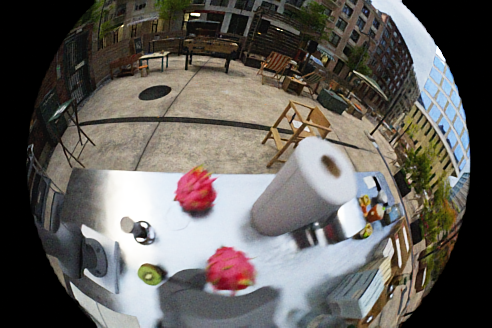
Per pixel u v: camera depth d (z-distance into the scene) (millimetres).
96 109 1428
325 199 156
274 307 73
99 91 1756
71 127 983
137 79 2322
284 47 4783
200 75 2945
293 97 3493
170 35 3552
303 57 5160
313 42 3515
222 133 1827
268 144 1938
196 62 3669
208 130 1794
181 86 2398
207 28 3684
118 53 2119
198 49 2656
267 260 286
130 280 153
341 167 198
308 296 232
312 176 165
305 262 298
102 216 208
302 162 176
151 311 123
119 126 1404
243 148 1761
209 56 4527
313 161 184
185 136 1627
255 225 334
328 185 164
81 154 922
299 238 340
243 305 65
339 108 3939
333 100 3655
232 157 1627
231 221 328
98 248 141
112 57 1922
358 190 538
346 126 3630
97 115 1366
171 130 1625
